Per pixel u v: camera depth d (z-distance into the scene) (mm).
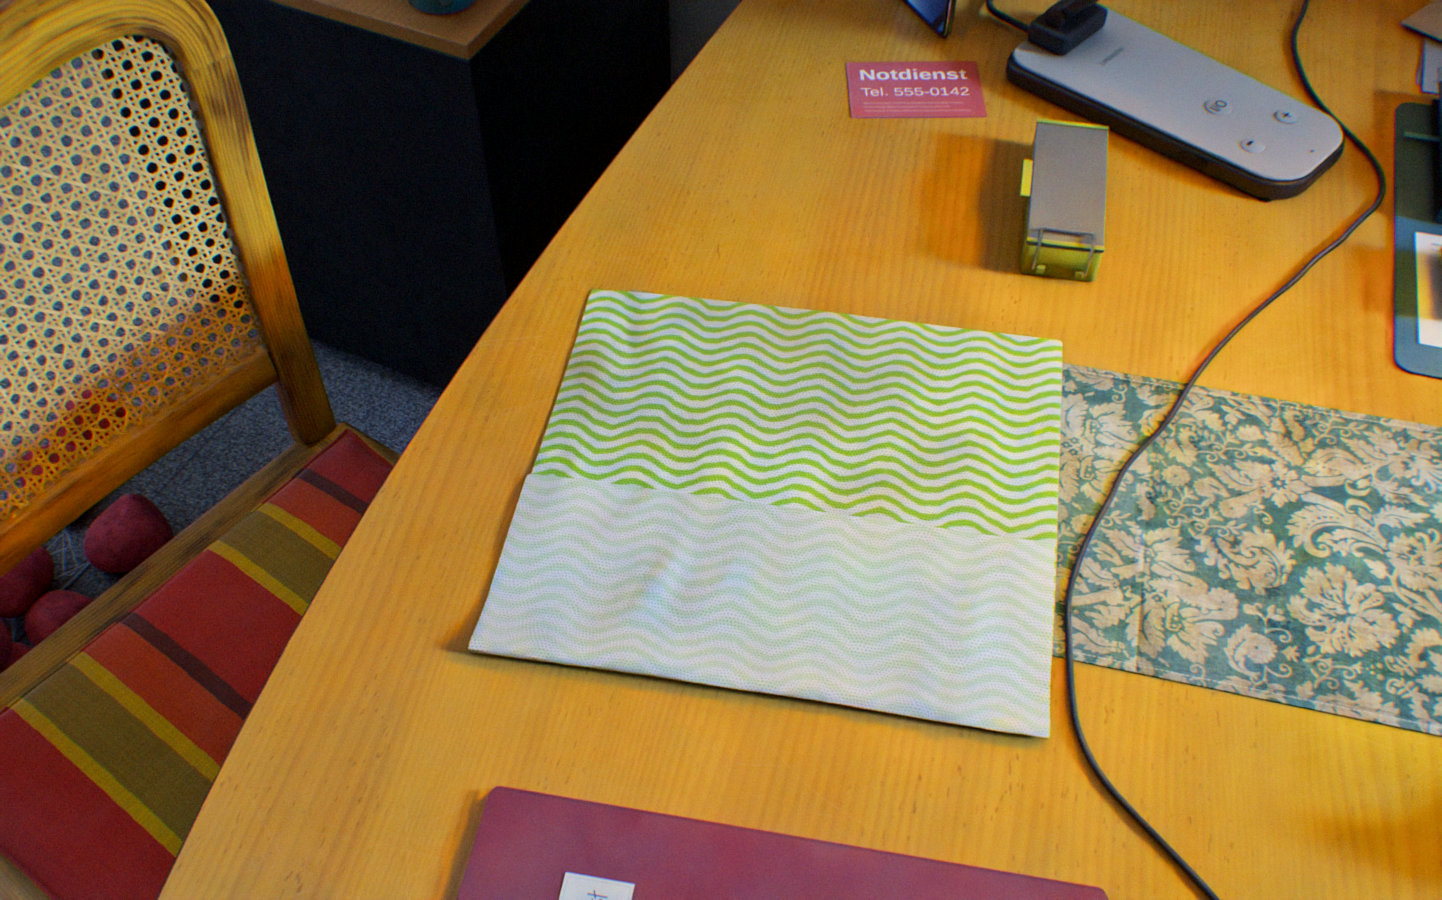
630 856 702
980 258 981
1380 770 729
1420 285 951
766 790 729
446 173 1556
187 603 1109
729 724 754
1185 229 996
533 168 1615
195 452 1861
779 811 721
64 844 989
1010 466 859
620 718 757
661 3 1768
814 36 1154
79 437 1120
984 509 839
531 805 720
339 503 1175
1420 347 916
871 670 769
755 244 995
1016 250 986
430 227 1640
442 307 1746
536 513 842
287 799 731
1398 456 860
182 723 1036
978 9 1174
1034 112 1084
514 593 807
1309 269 968
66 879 980
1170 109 1049
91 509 1803
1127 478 853
